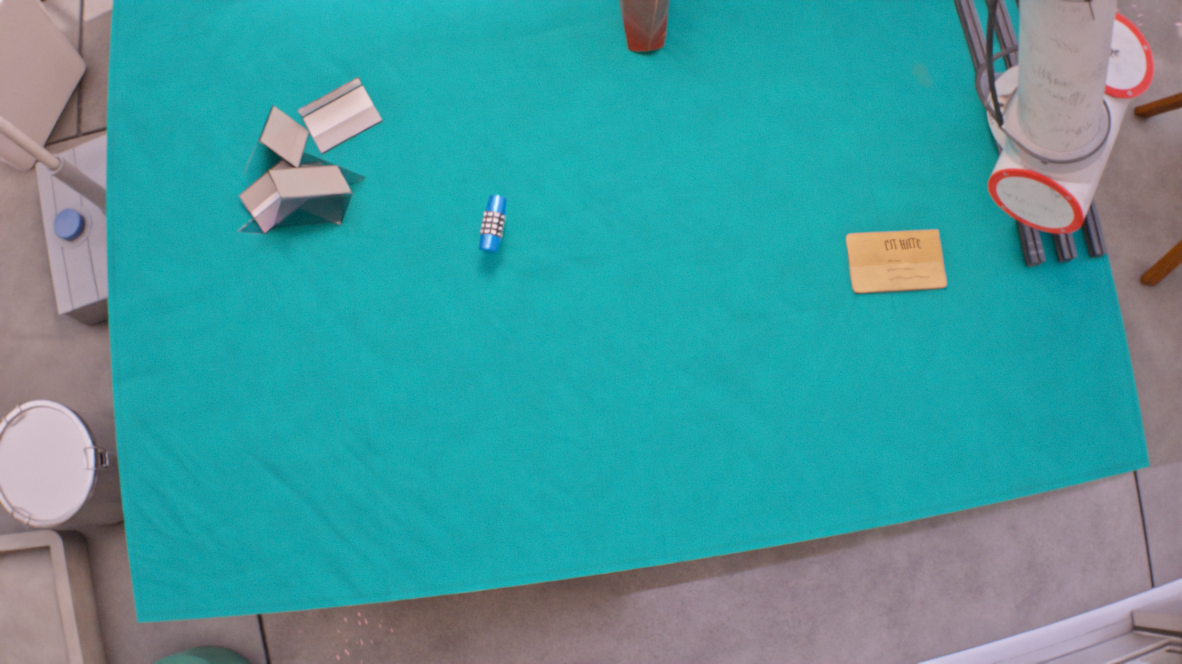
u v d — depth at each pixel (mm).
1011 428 1138
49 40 1753
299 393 1127
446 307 1150
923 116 1213
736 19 1231
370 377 1133
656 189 1184
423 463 1115
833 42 1229
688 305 1158
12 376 1826
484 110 1199
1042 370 1153
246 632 1747
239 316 1142
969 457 1131
